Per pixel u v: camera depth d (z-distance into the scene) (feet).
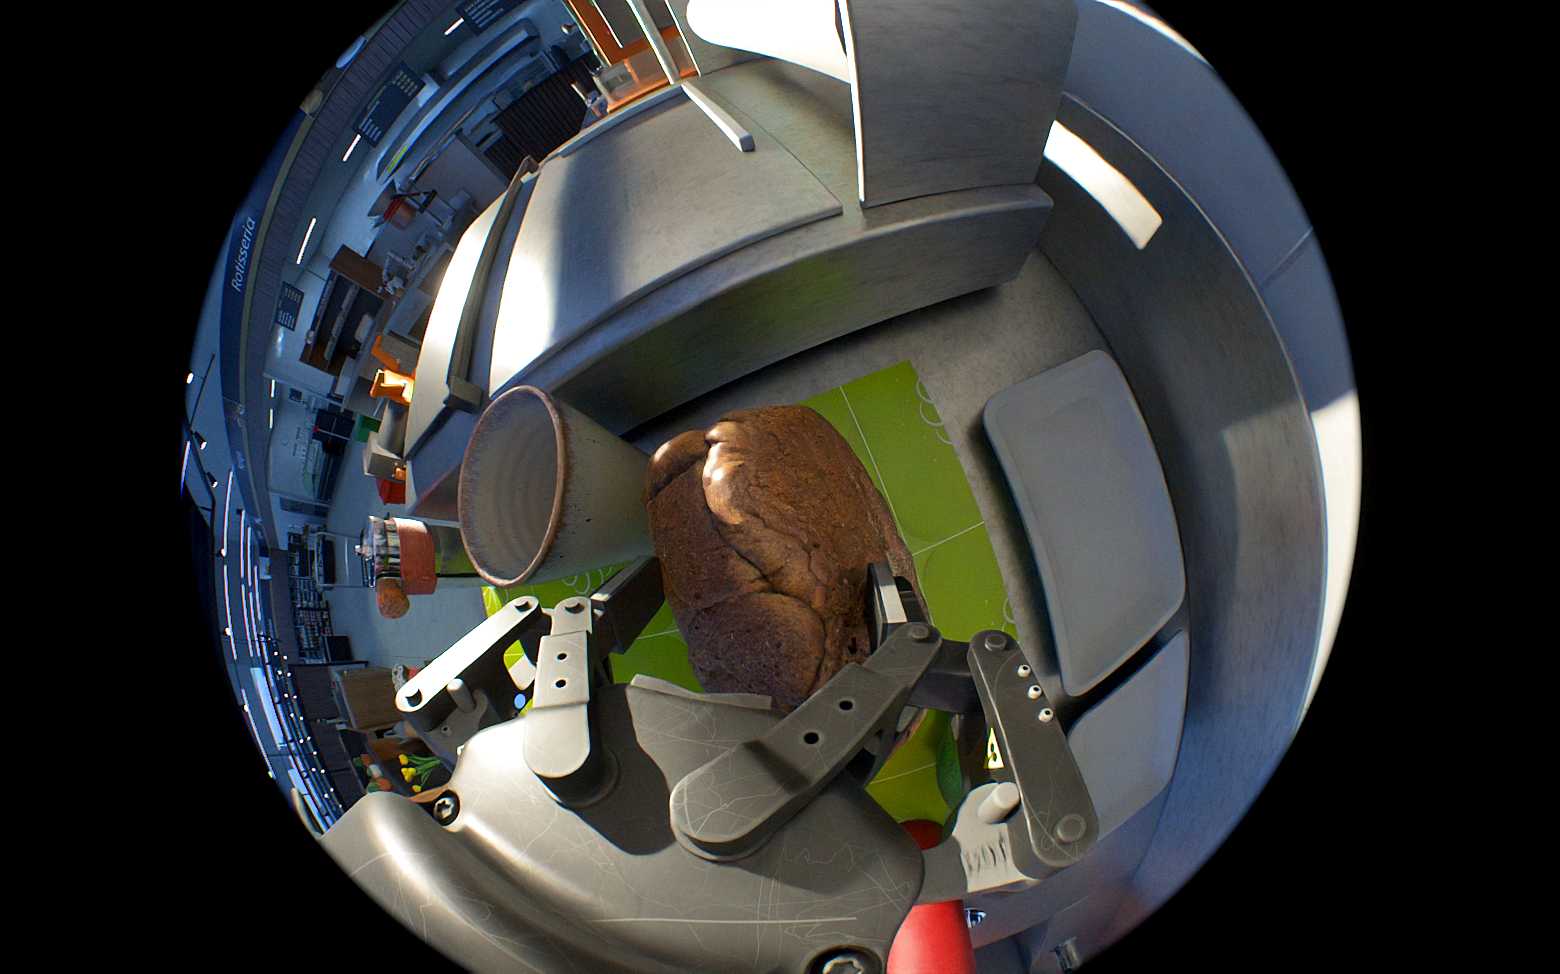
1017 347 0.633
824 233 0.437
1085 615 0.471
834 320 0.620
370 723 2.685
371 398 5.159
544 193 0.724
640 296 0.481
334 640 6.766
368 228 7.011
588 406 0.598
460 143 2.481
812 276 0.484
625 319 0.486
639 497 0.517
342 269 2.144
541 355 0.499
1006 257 0.525
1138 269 0.359
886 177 0.373
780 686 0.294
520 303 0.564
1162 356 0.390
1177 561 0.368
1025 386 0.549
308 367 5.750
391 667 5.551
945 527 0.602
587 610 0.270
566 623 0.246
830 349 0.732
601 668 0.227
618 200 0.564
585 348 0.495
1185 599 0.373
